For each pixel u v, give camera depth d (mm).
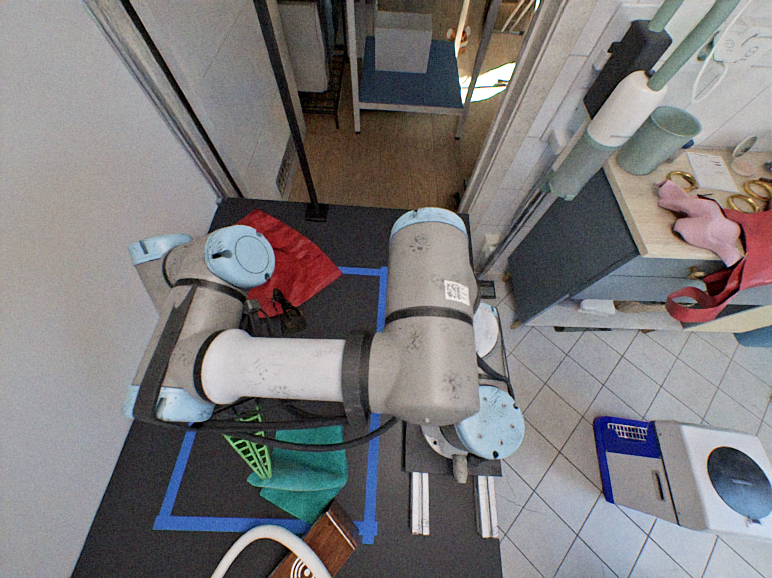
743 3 557
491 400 365
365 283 701
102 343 482
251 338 233
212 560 470
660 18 507
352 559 478
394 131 2033
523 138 814
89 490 475
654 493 940
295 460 522
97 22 436
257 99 1252
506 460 1179
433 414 178
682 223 672
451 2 2935
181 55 797
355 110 1851
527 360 1363
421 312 200
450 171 1885
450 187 1823
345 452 538
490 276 1553
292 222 771
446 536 496
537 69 656
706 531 798
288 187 1707
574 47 627
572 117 756
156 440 539
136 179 527
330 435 547
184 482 513
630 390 1323
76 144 423
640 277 810
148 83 517
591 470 1176
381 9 2806
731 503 796
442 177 1858
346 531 440
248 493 510
